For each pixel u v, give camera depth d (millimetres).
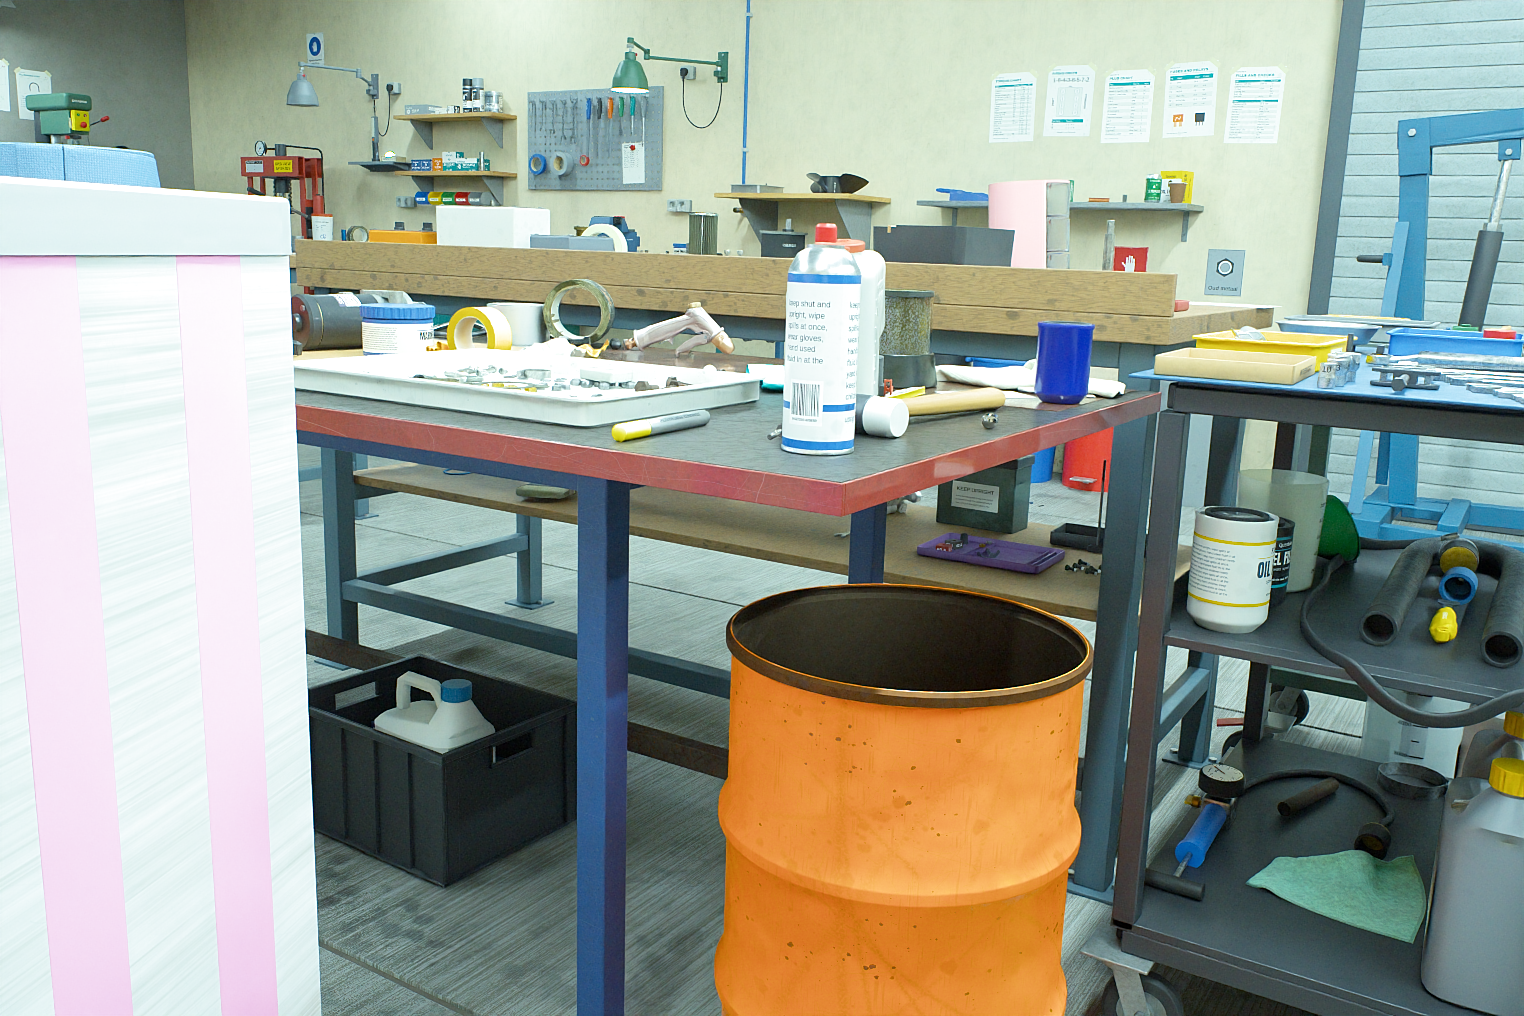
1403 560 1727
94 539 770
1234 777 1821
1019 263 2318
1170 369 1421
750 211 6146
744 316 2129
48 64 7923
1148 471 1854
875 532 1814
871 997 1199
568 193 7066
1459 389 1376
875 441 1199
